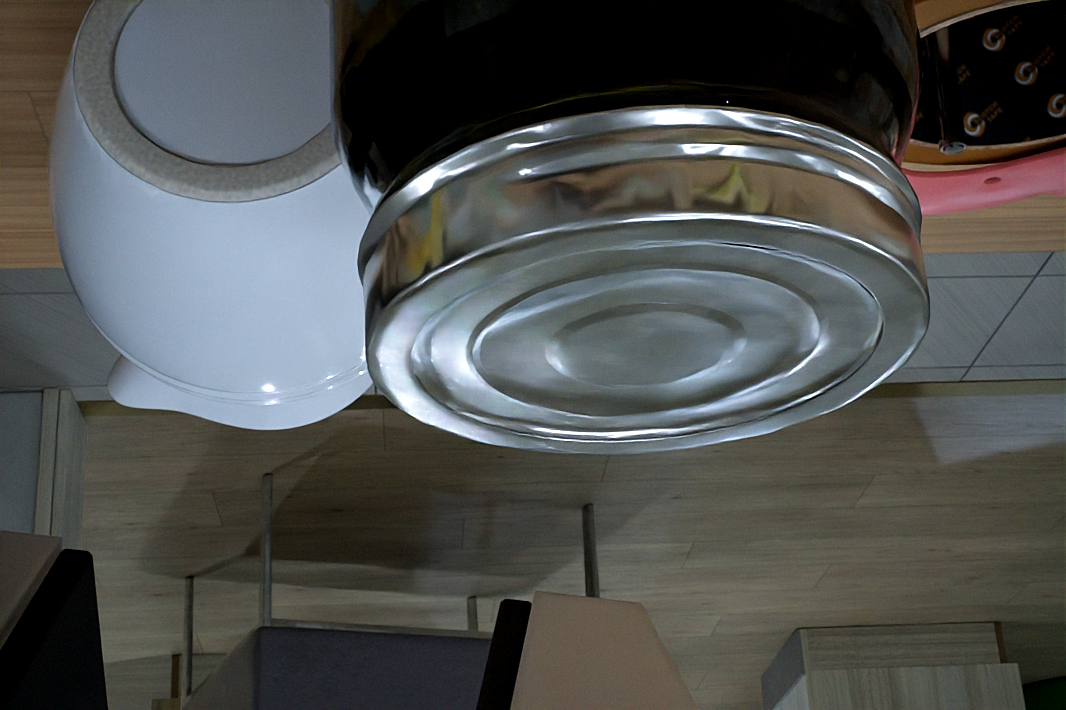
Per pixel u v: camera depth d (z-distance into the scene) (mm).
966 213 594
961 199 461
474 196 238
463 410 287
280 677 3002
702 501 3439
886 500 3493
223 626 4076
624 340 264
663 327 261
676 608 4139
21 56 481
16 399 2769
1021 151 443
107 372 2727
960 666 4349
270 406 500
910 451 3242
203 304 405
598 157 233
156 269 399
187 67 392
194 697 3436
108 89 386
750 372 280
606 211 229
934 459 3288
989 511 3592
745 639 4438
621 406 290
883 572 3955
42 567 102
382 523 3459
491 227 235
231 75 392
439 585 3866
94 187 392
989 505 3556
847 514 3561
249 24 397
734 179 231
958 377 2927
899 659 4346
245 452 3069
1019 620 4408
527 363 272
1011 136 439
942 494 3477
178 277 399
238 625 4075
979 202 464
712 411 294
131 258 400
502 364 272
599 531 3577
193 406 507
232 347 419
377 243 260
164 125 386
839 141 243
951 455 3273
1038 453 3288
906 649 4358
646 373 276
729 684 4883
